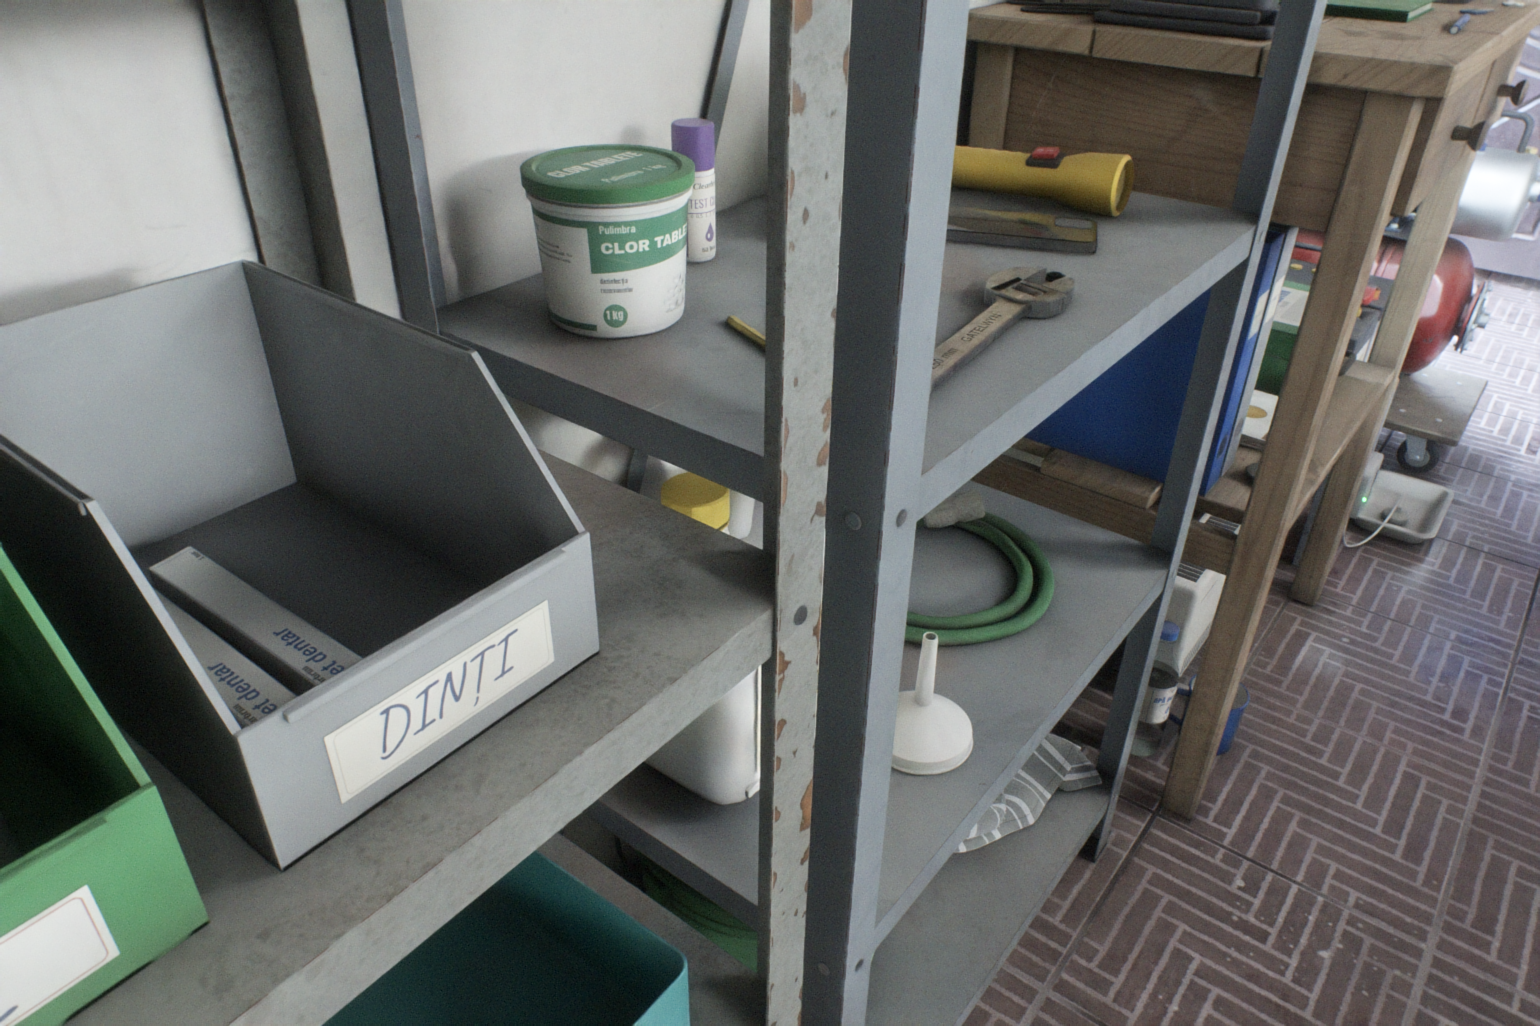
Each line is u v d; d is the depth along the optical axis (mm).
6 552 422
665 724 458
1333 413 1529
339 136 681
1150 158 1159
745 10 922
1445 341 2230
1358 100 1019
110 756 325
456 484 478
